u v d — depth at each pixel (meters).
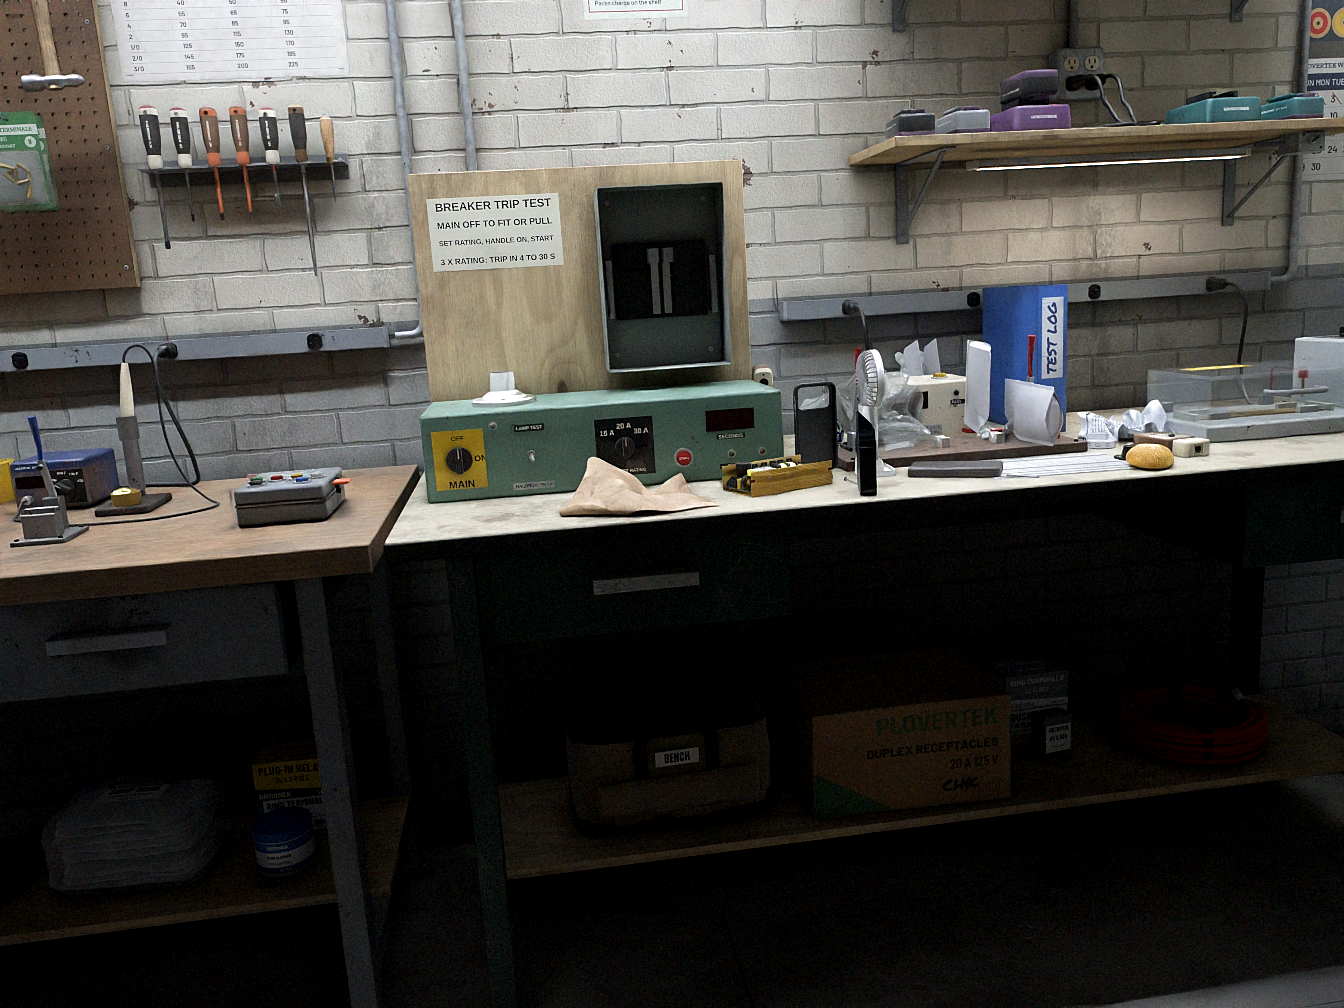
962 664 2.257
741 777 2.072
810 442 1.888
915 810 2.100
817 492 1.704
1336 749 2.249
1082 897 2.120
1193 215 2.444
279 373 2.222
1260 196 2.459
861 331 2.384
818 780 2.071
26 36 2.014
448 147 2.186
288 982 2.003
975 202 2.366
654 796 2.045
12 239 2.076
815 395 2.396
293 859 1.996
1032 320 2.146
